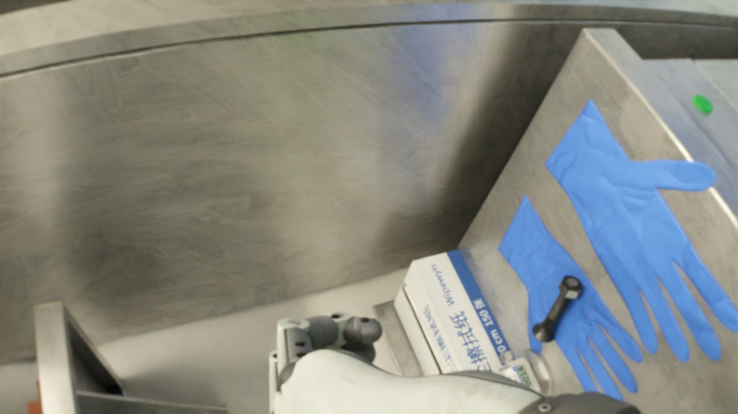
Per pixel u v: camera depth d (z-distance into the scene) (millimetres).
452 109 525
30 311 533
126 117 377
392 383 154
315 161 514
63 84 328
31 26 306
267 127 449
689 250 361
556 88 466
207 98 395
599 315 469
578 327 500
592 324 480
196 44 351
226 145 447
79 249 482
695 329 366
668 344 396
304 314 767
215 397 671
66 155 381
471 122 557
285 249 635
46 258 471
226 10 348
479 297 664
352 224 645
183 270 587
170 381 669
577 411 119
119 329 646
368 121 493
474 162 629
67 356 418
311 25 378
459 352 614
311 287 753
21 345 585
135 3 336
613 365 460
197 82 378
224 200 510
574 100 448
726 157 404
